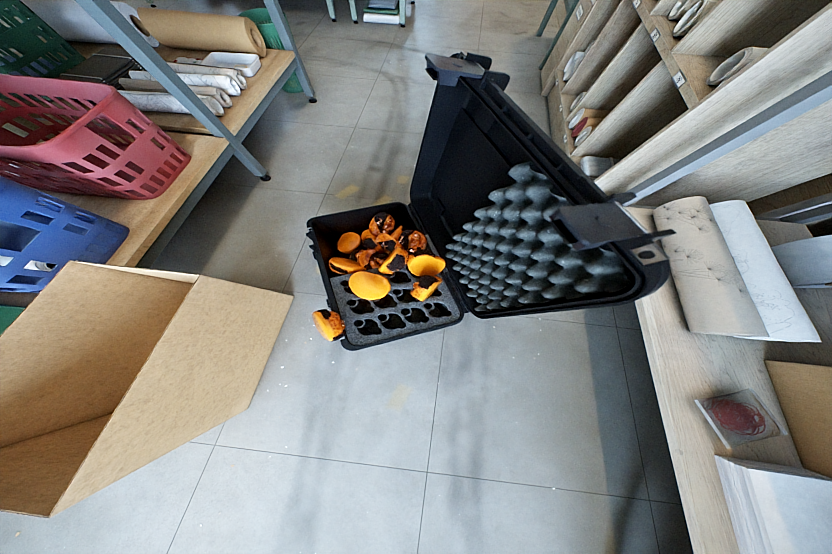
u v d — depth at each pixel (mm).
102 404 421
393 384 550
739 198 593
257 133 909
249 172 822
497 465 490
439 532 445
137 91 598
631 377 568
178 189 535
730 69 392
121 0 1373
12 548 423
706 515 317
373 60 1154
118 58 668
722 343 415
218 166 614
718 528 311
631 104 558
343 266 490
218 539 434
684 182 559
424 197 563
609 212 161
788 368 376
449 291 487
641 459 499
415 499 464
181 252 683
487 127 307
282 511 452
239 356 462
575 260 219
